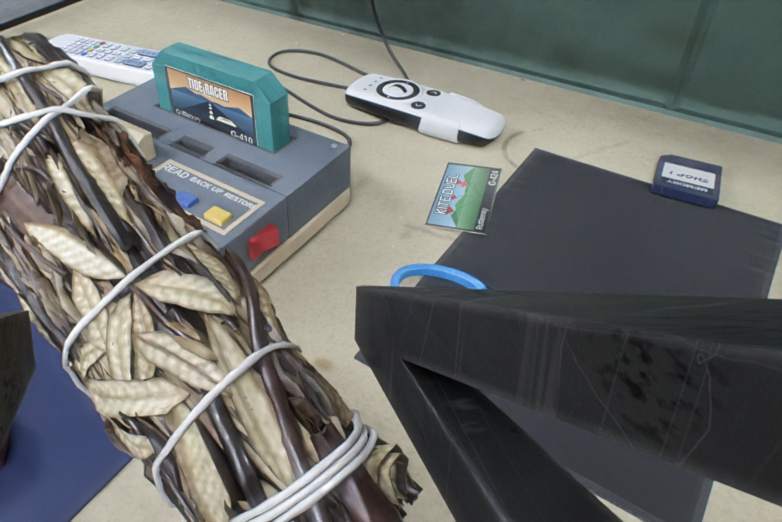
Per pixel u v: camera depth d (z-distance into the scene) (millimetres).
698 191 429
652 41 514
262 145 423
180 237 100
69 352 94
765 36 466
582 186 454
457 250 407
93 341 90
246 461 81
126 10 778
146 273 93
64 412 326
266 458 82
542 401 60
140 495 292
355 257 411
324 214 423
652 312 55
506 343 65
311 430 87
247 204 374
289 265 408
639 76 534
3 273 101
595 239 409
